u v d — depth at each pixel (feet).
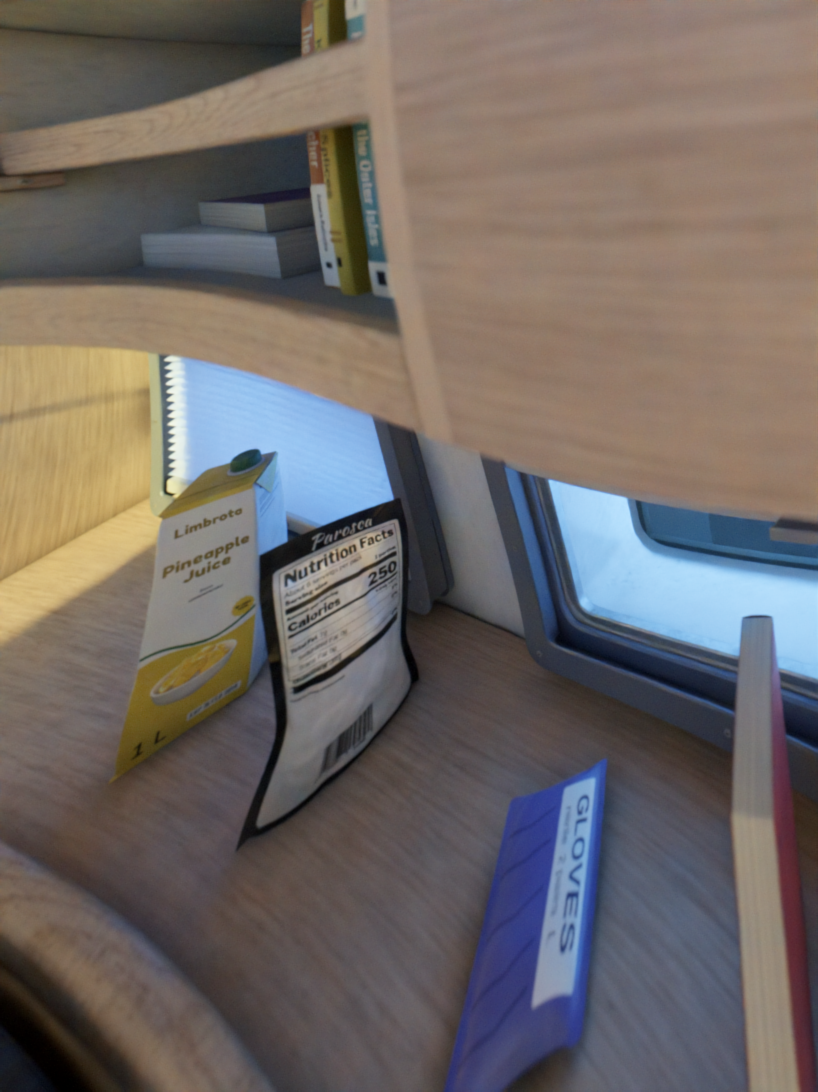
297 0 1.565
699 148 0.480
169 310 0.920
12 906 1.613
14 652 2.310
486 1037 1.205
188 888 1.535
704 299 0.484
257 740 1.732
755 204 0.465
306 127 0.862
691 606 1.817
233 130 0.972
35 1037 1.480
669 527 2.499
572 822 1.349
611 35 0.505
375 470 2.051
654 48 0.491
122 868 1.618
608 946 1.262
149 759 1.797
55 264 1.496
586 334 0.529
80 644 2.234
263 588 1.536
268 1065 1.306
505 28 0.549
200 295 0.873
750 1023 0.903
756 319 0.468
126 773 1.791
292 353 0.751
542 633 1.686
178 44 1.752
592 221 0.520
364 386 0.678
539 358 0.553
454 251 0.588
